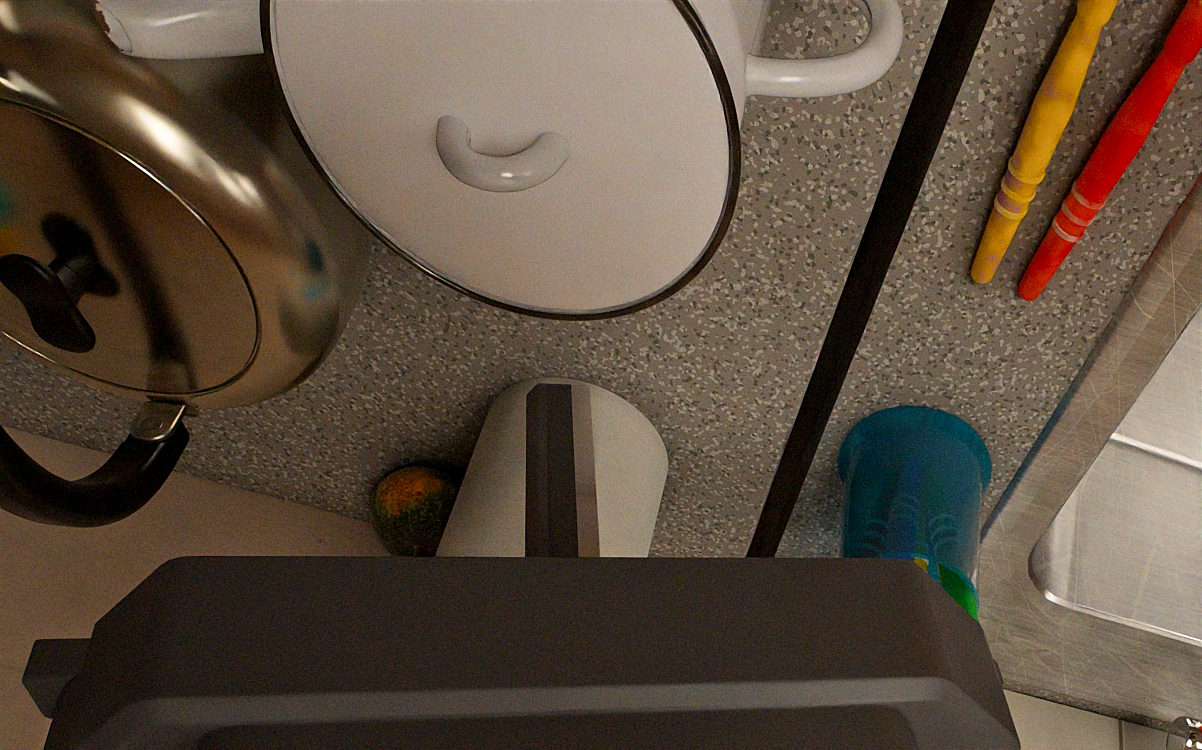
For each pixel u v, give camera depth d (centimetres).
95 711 12.5
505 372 65.7
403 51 31.7
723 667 13.8
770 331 62.2
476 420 69.0
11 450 43.9
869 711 14.1
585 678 13.3
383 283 61.0
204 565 13.2
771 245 57.8
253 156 45.8
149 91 43.1
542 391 18.9
